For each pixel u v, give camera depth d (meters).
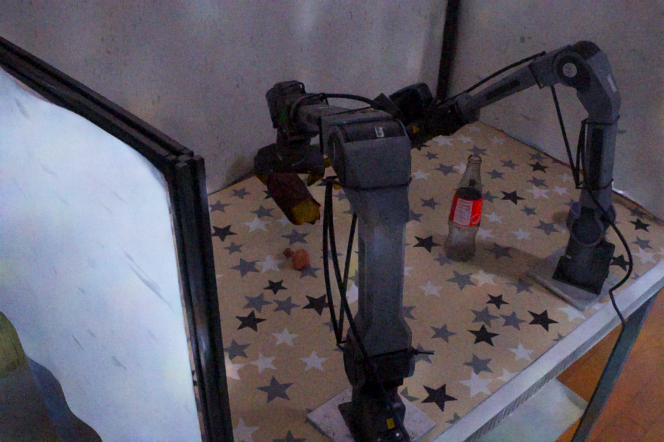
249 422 1.054
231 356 1.138
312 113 0.893
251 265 1.284
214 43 1.199
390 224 0.792
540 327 1.200
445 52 1.610
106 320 0.679
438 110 1.192
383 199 0.775
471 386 1.109
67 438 1.520
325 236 0.866
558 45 1.404
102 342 0.723
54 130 0.516
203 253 0.497
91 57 1.063
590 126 1.043
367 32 1.433
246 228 1.356
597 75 0.972
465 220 1.226
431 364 1.136
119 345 0.698
